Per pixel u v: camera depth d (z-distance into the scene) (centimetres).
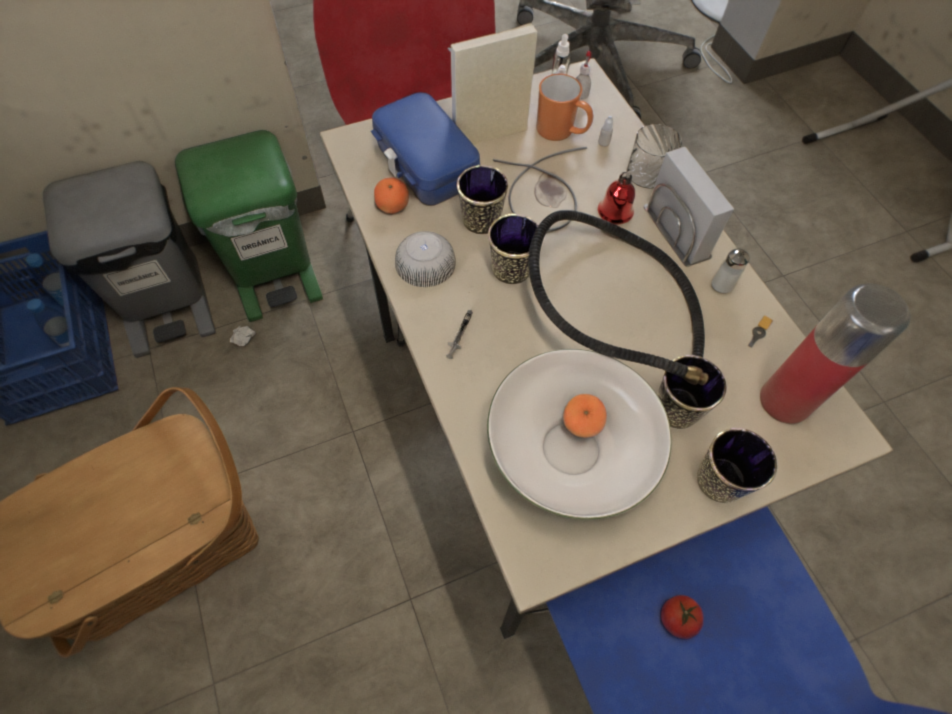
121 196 165.6
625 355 93.7
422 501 169.2
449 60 169.6
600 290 112.0
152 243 164.7
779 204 219.5
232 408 181.4
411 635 153.8
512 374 94.4
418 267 109.5
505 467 90.2
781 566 116.9
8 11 138.4
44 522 139.7
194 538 138.3
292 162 196.7
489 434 89.7
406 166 117.3
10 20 139.8
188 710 146.1
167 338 186.9
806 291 202.5
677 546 119.7
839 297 201.5
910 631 155.7
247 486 170.7
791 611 114.5
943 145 229.8
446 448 176.3
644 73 250.8
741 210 218.1
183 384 184.9
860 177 225.6
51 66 149.9
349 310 197.4
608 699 106.9
